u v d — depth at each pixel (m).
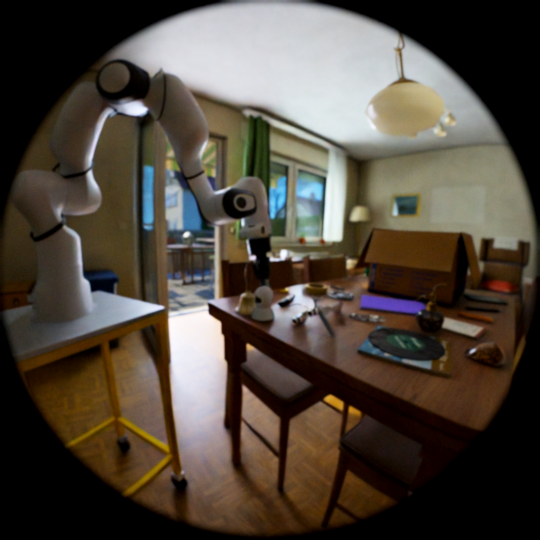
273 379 0.880
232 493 0.810
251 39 1.605
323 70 1.970
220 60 1.864
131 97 0.459
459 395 0.347
